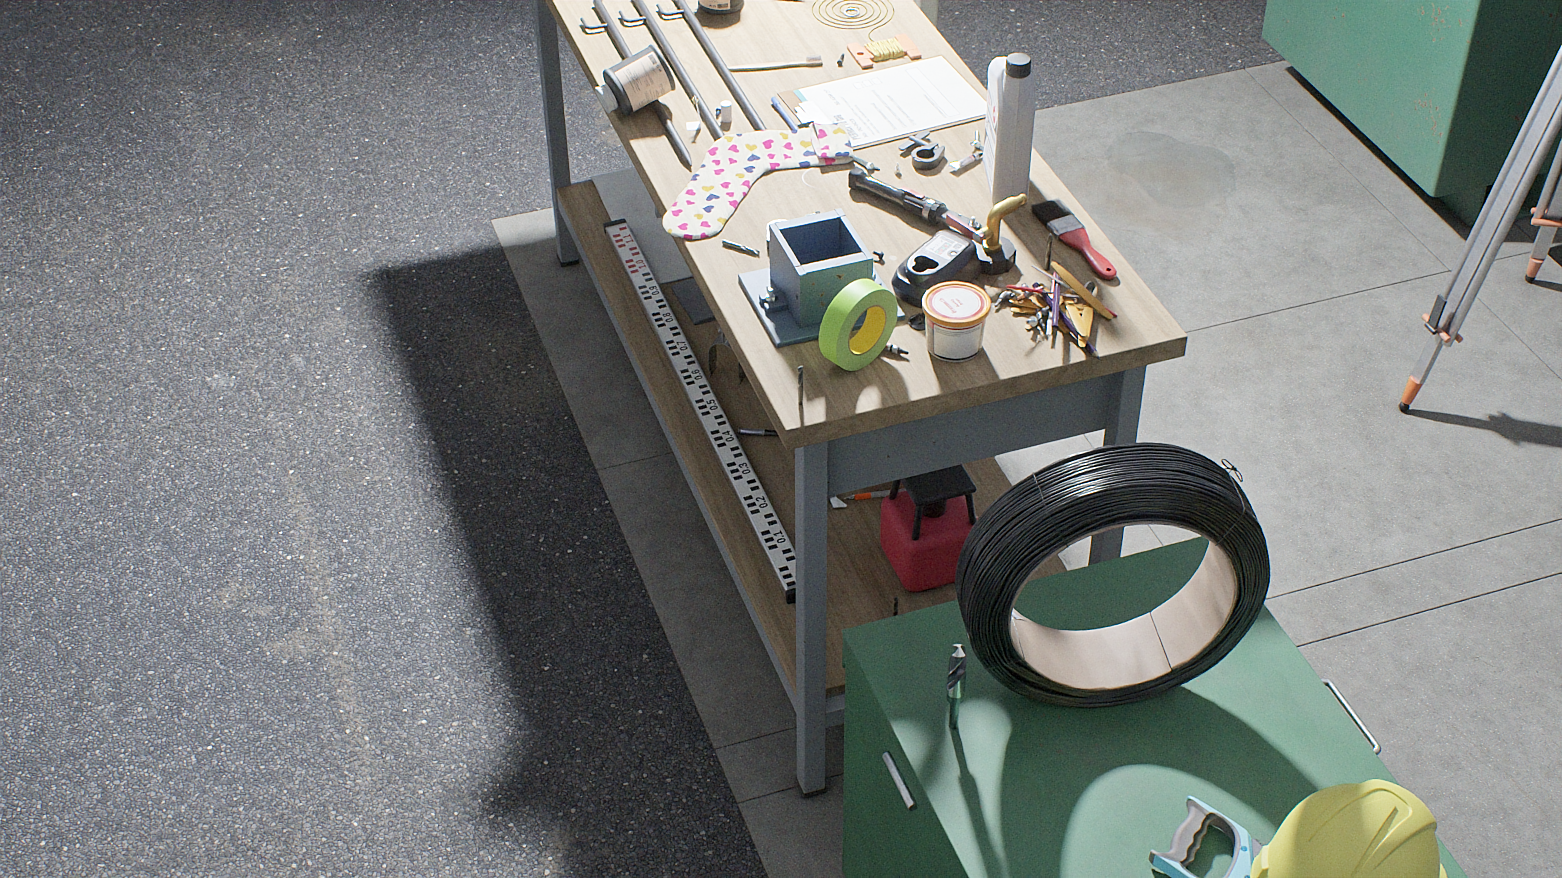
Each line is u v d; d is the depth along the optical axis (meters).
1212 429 4.283
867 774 3.031
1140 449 2.640
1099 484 2.595
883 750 2.913
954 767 2.781
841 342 2.969
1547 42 4.519
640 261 4.344
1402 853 2.463
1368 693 3.717
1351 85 4.921
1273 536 4.034
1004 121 3.250
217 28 5.629
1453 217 4.861
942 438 3.158
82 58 5.514
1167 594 3.027
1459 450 4.222
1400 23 4.670
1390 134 4.809
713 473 3.869
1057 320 3.063
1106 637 2.881
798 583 3.239
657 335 4.166
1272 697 2.869
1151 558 3.085
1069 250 3.263
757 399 4.034
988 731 2.829
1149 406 4.343
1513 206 3.990
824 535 3.156
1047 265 3.214
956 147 3.497
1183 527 2.624
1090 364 3.058
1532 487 4.133
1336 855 2.461
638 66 3.531
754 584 3.641
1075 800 2.735
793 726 3.675
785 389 3.006
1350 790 2.520
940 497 3.489
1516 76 4.553
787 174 3.441
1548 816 3.498
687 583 3.956
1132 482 2.589
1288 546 4.012
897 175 3.434
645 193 4.585
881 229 3.315
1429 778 3.565
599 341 4.539
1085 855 2.665
